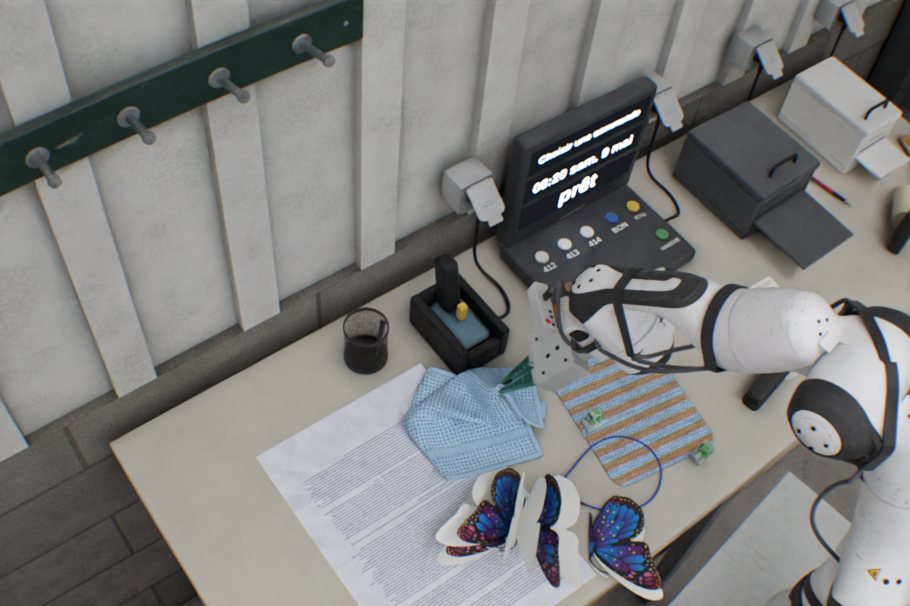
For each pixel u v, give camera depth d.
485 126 1.721
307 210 1.619
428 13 1.446
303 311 1.791
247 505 1.613
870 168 2.097
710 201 2.043
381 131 1.551
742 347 1.177
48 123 1.107
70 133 1.139
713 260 1.982
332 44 1.311
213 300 1.635
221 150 1.357
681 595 1.580
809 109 2.154
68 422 1.590
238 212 1.478
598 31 1.718
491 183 1.740
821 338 1.117
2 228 1.229
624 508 1.612
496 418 1.694
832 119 2.109
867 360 1.075
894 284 1.979
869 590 1.195
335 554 1.573
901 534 1.152
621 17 1.729
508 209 1.826
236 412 1.714
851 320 1.135
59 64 1.080
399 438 1.704
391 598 1.535
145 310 1.540
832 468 2.755
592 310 1.388
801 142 2.212
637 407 1.765
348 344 1.720
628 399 1.774
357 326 1.782
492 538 1.544
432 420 1.708
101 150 1.245
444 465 1.663
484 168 1.752
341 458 1.675
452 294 1.746
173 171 1.358
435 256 1.944
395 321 1.847
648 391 1.786
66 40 1.087
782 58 2.279
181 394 1.737
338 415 1.723
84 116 1.134
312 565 1.559
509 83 1.669
